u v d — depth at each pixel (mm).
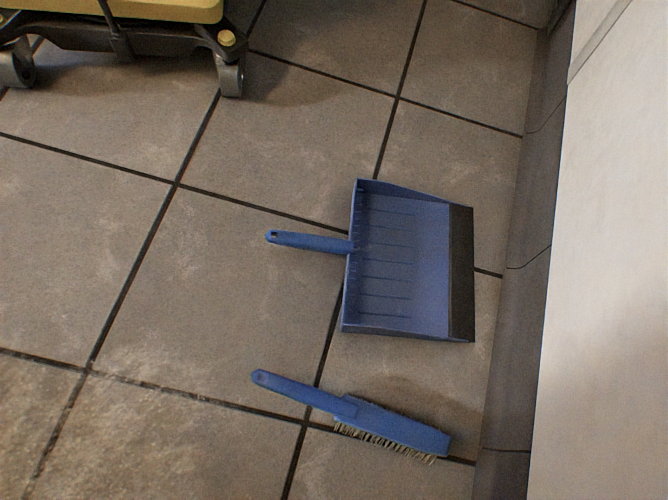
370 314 756
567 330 608
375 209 824
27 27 718
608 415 477
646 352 448
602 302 546
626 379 465
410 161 879
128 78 822
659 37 587
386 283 781
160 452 635
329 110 883
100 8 708
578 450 511
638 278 492
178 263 728
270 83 878
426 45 989
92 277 695
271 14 935
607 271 554
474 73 988
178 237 742
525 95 995
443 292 795
